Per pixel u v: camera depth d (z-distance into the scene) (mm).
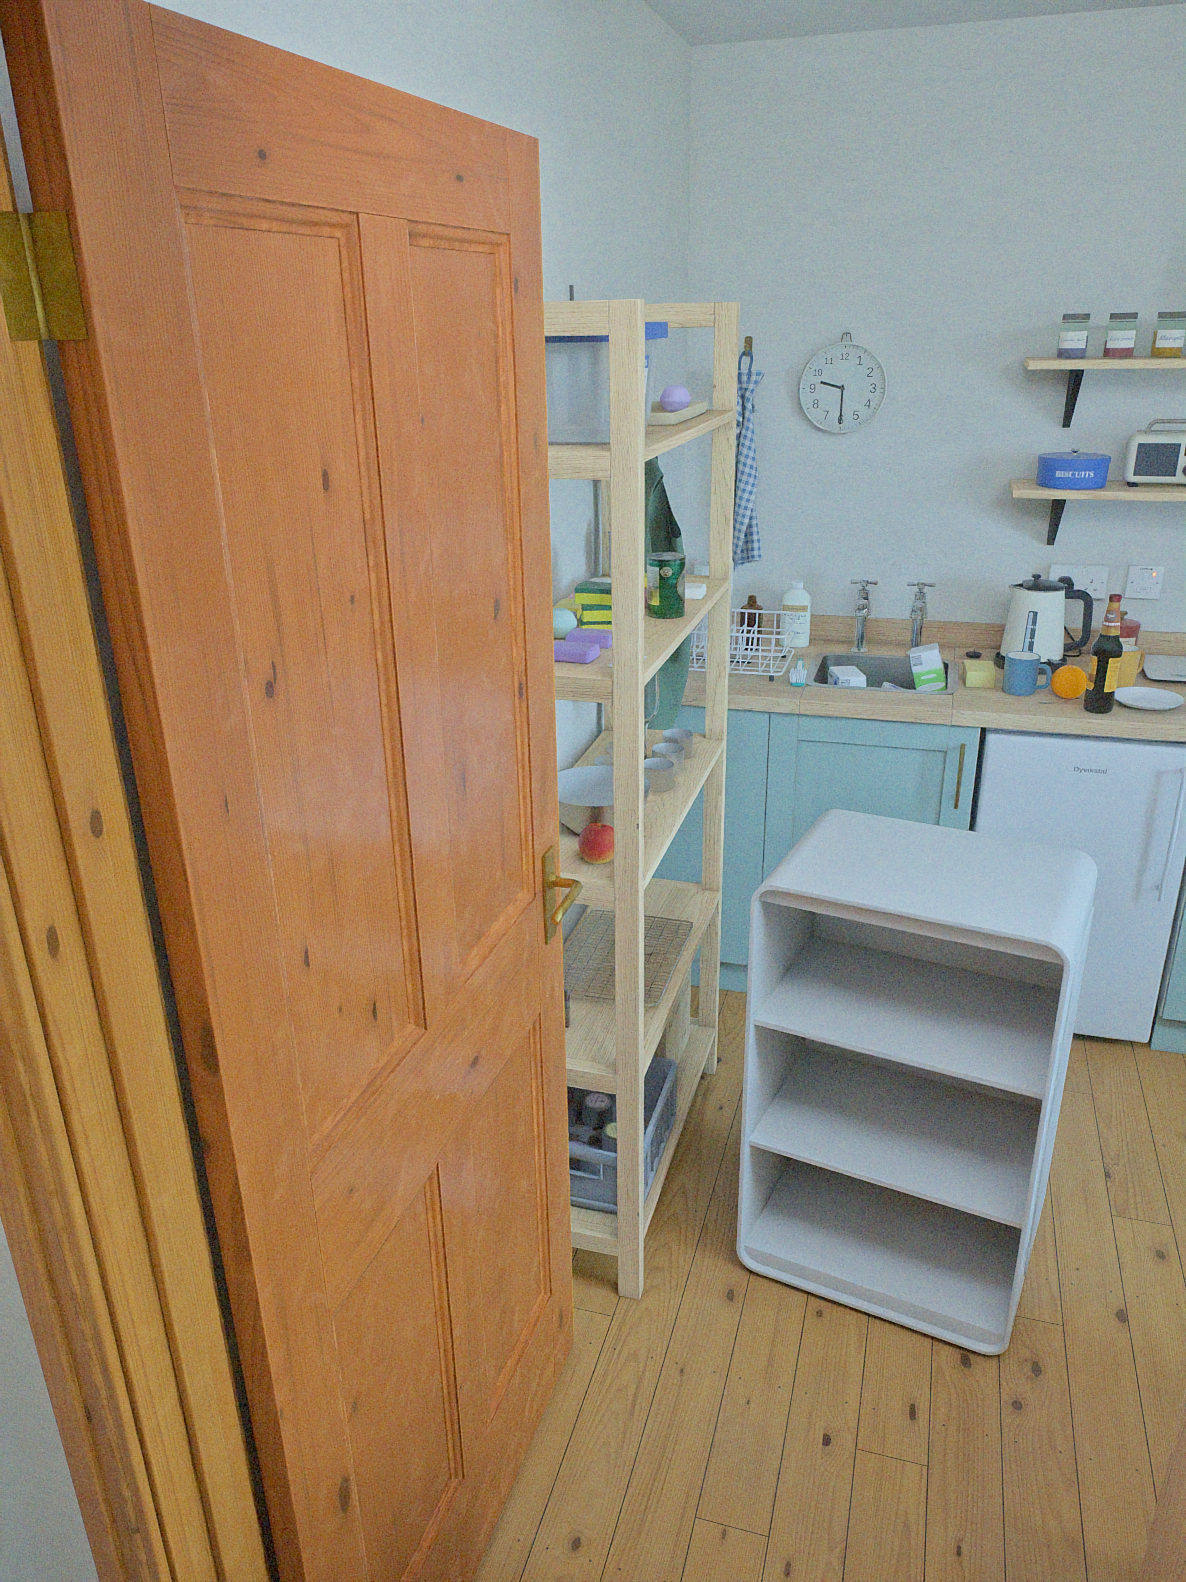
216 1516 1122
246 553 977
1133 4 2630
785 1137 2252
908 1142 2231
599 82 2281
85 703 855
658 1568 1803
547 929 1768
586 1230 2278
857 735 2892
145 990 956
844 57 2859
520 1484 1937
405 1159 1382
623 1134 2149
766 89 2932
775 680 3032
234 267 921
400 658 1232
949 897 1944
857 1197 2463
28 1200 914
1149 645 3143
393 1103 1334
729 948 3226
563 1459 1978
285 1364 1163
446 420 1300
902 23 2758
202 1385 1076
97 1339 961
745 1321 2240
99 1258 940
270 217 948
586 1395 2094
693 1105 2855
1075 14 2696
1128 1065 2968
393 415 1162
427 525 1258
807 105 2920
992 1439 1996
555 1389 2107
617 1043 2075
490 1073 1619
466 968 1512
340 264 1063
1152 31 2667
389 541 1182
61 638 810
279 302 982
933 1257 2303
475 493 1393
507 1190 1777
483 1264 1712
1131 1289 2293
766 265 3084
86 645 850
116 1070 921
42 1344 974
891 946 2346
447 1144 1500
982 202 2889
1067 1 2592
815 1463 1961
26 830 811
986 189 2876
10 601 777
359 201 1060
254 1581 1230
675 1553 1824
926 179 2905
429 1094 1428
